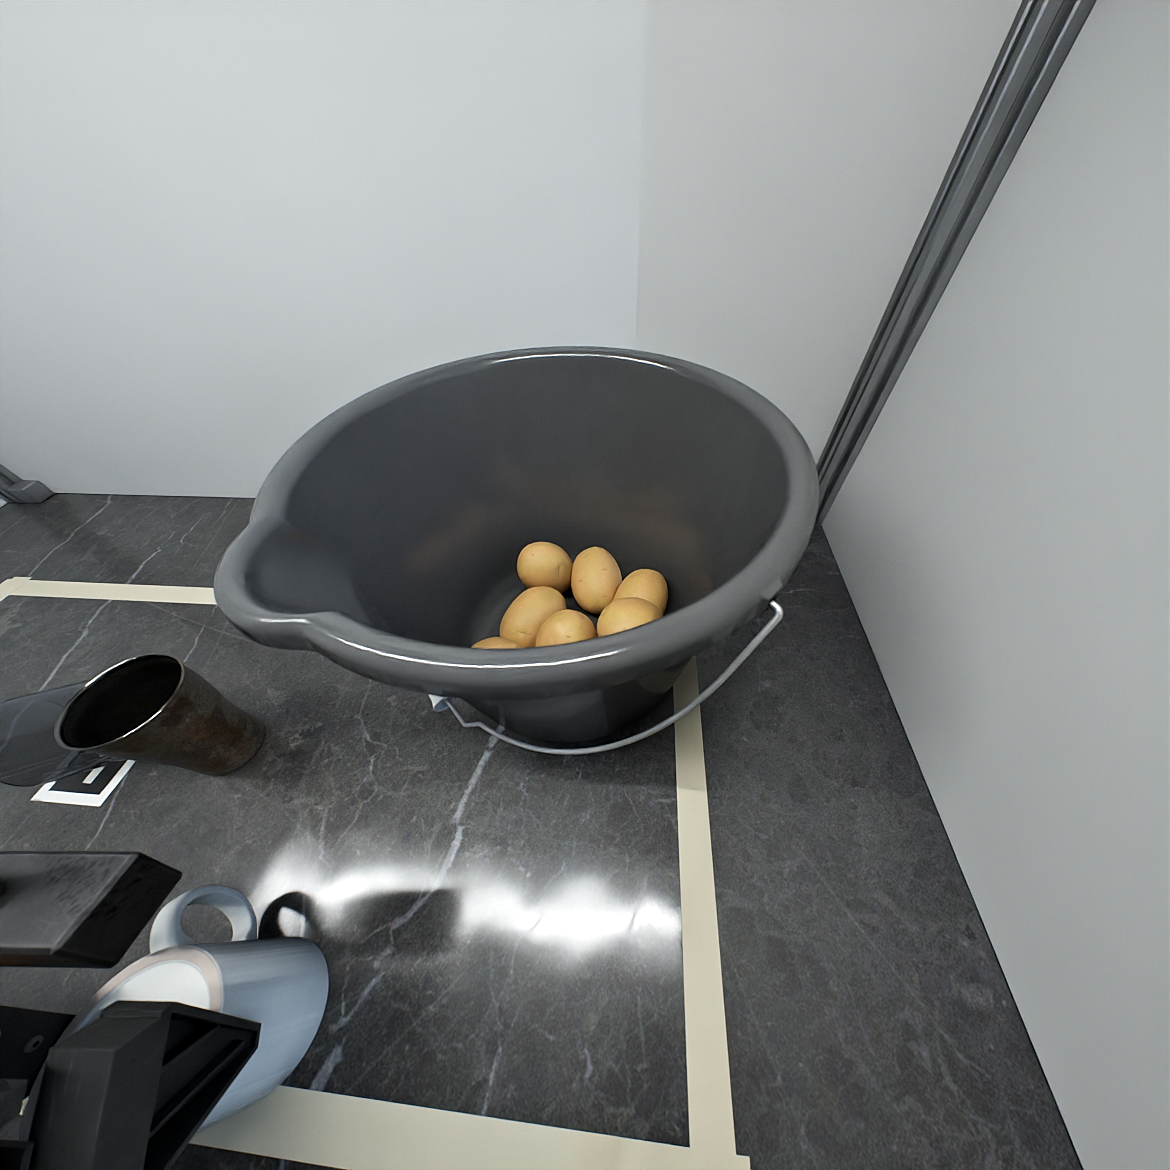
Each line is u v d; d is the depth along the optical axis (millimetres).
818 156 312
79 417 547
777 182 324
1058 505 246
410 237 369
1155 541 200
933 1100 236
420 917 297
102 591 517
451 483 384
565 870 313
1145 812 199
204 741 329
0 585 530
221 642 461
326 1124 236
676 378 335
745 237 352
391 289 402
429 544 379
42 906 136
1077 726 231
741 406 295
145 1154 145
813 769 355
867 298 379
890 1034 253
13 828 343
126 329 452
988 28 263
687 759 363
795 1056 248
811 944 281
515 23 275
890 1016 258
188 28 287
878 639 419
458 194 344
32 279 420
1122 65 223
